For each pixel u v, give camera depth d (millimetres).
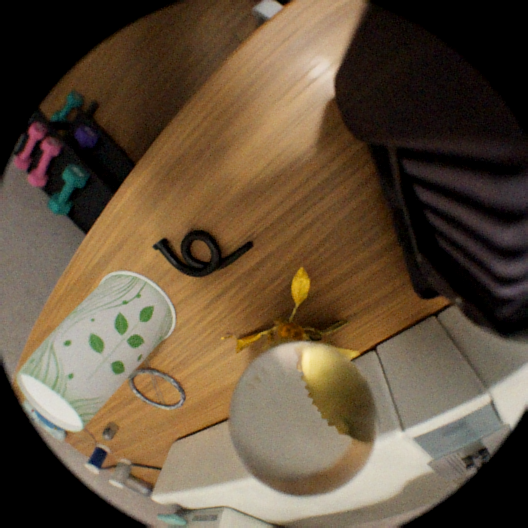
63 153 612
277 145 156
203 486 215
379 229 173
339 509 204
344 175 160
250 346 232
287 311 211
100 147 789
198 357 245
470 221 72
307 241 182
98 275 214
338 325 204
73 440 392
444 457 152
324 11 119
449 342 164
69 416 138
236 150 159
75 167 602
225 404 275
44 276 593
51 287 594
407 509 203
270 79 139
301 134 152
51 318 247
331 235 178
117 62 736
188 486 227
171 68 742
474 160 63
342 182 162
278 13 122
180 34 691
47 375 120
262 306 211
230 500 213
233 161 163
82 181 604
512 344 130
